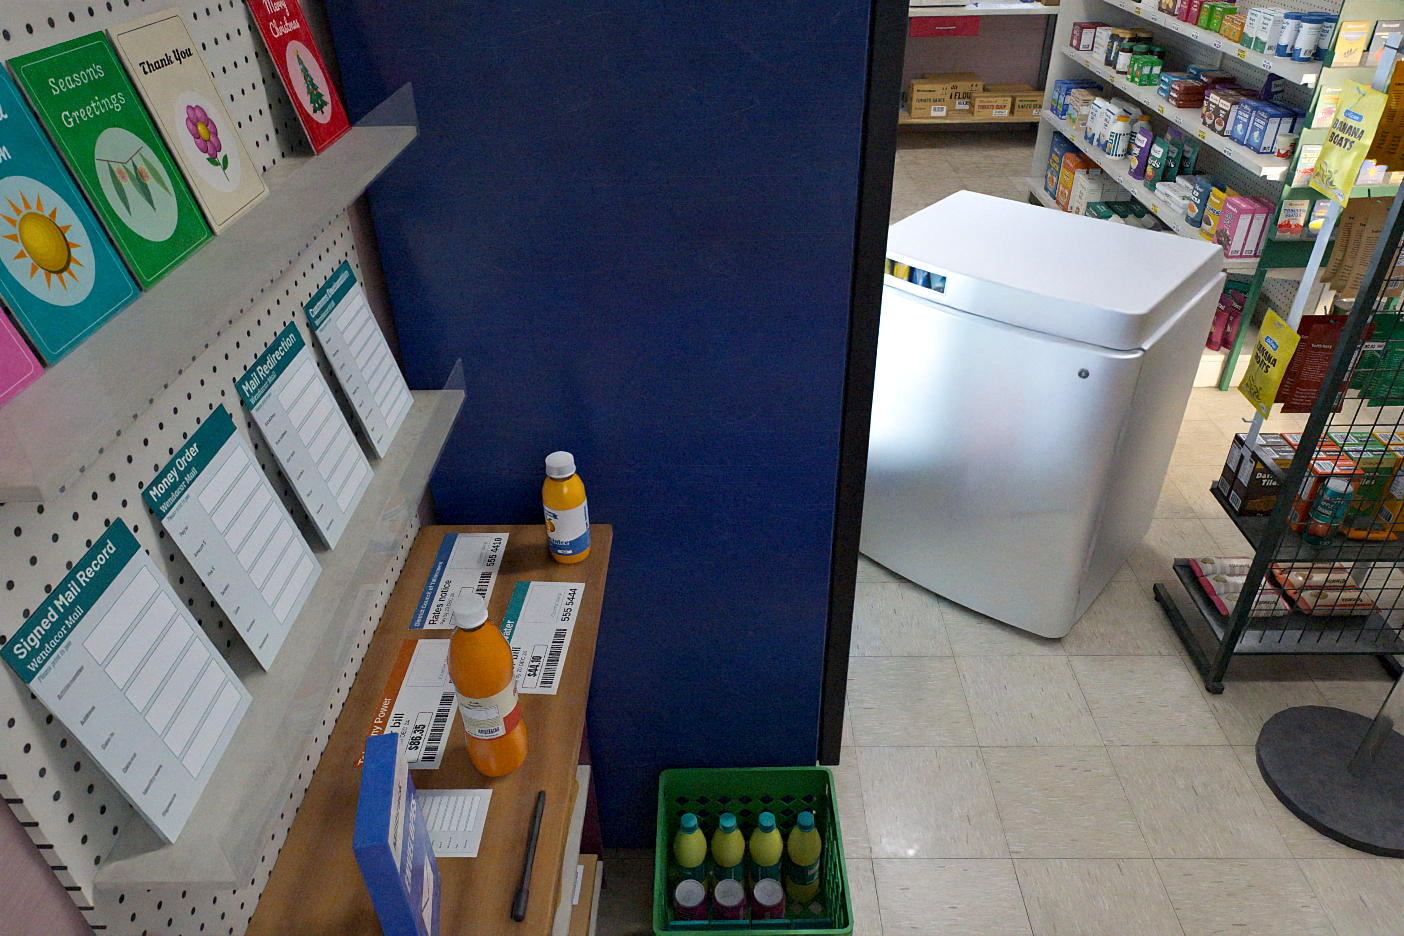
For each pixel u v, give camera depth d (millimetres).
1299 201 3269
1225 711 2347
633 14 1118
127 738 704
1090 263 2255
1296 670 2456
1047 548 2381
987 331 2202
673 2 1110
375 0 1113
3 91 617
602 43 1136
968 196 2684
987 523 2450
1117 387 2092
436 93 1171
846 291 1309
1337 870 1985
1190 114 3837
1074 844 2048
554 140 1200
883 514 2691
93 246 671
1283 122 3297
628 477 1488
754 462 1469
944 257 2304
